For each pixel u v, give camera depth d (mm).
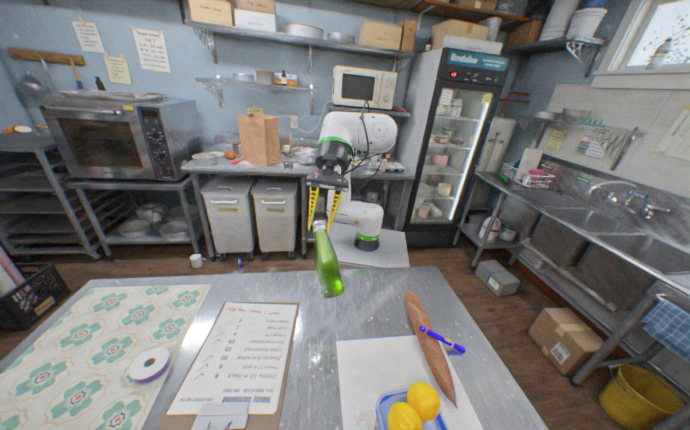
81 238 1868
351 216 1260
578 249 1472
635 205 1557
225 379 540
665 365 1452
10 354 546
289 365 583
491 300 2053
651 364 1442
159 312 674
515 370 1533
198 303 712
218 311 696
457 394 561
